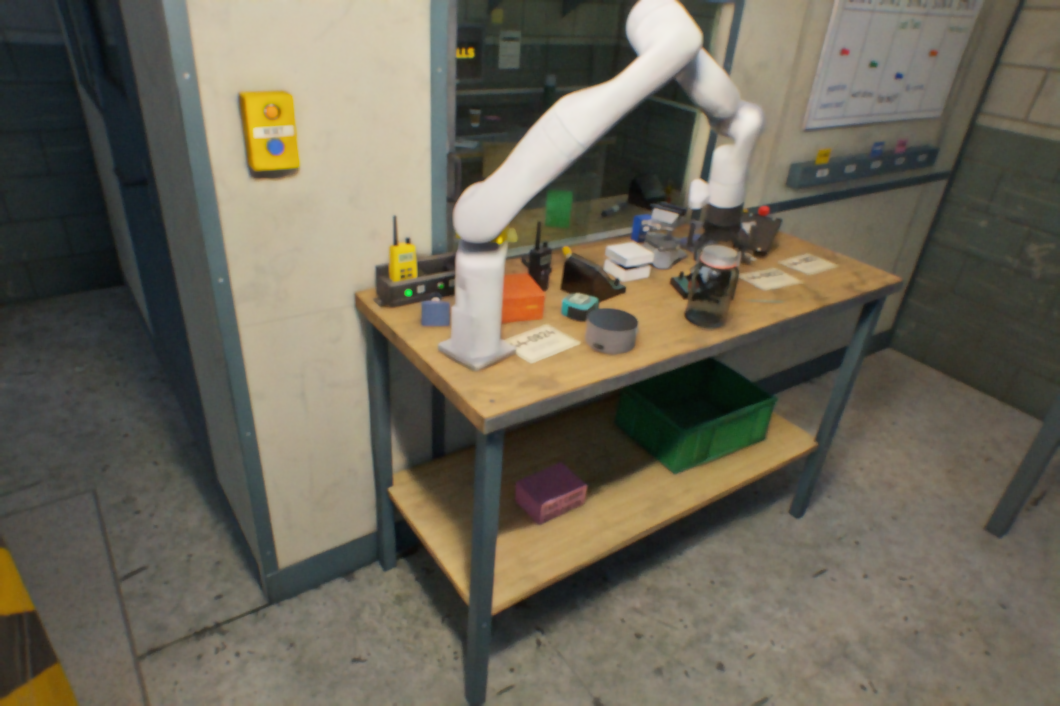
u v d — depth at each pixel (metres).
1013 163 2.938
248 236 1.423
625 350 1.450
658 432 2.063
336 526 1.946
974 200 3.101
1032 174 2.892
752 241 1.479
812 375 3.251
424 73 1.478
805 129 2.314
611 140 4.085
